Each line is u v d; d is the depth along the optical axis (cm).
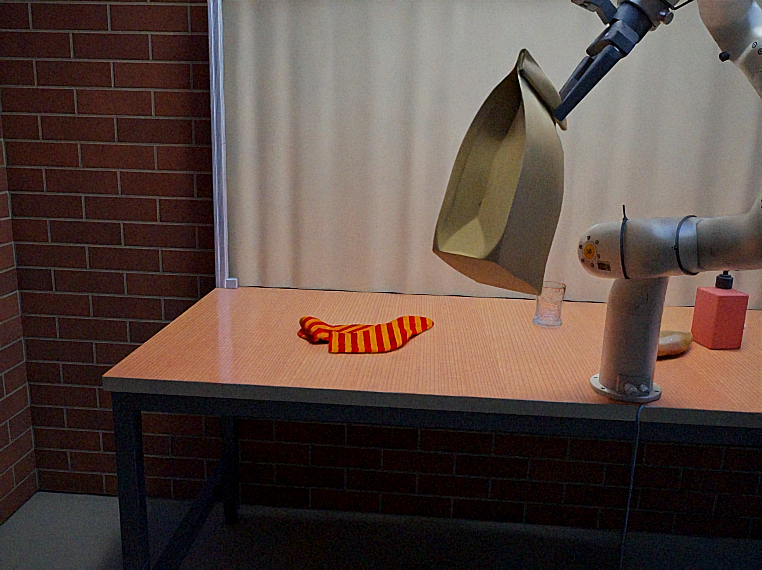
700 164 178.6
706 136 176.9
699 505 205.6
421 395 122.0
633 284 119.5
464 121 181.6
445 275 191.0
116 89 190.6
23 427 213.3
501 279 103.2
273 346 145.1
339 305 178.8
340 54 179.9
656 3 102.6
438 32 176.5
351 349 142.1
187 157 193.4
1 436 202.3
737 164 178.5
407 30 177.2
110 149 194.7
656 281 117.5
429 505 213.1
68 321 208.4
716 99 174.9
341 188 188.3
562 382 129.2
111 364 210.6
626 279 121.3
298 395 123.9
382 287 194.1
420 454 209.2
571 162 181.7
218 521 210.2
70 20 187.2
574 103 104.3
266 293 189.0
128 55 188.1
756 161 177.7
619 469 205.0
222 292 188.8
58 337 209.9
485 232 92.4
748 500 204.0
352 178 187.1
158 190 196.4
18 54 190.5
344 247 192.0
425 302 184.2
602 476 206.0
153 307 205.0
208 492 183.5
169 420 213.5
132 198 197.6
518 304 184.9
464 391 123.5
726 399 123.2
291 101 183.9
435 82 179.5
